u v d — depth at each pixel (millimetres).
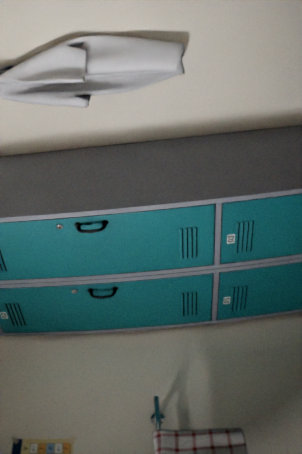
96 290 1555
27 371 1579
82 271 1514
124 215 1389
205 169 1501
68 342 1685
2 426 1370
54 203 1457
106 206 1397
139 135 1767
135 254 1463
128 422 1328
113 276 1517
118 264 1489
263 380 1373
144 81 1637
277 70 1599
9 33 1603
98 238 1439
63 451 1260
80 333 1679
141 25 1560
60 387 1496
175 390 1412
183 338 1613
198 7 1513
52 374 1553
